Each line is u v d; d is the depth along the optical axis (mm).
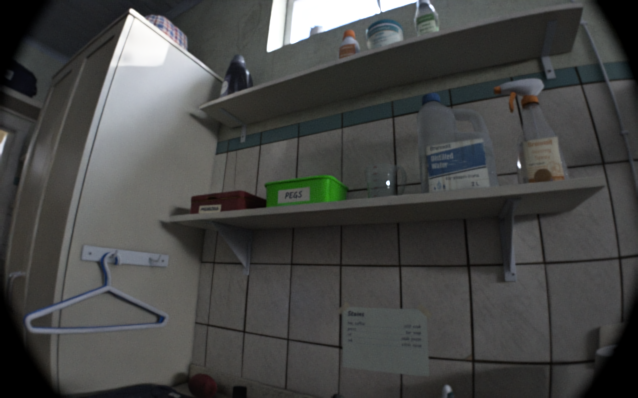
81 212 681
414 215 641
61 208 703
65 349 595
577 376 482
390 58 731
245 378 813
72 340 615
